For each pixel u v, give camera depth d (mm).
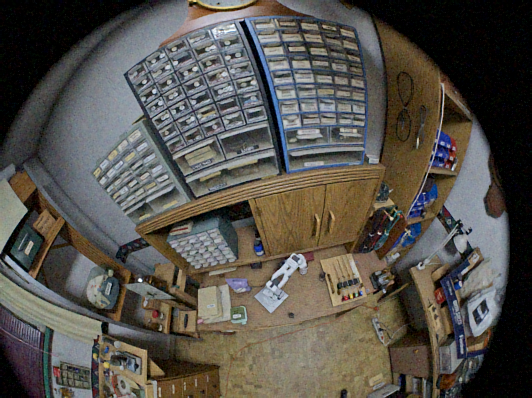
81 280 627
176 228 657
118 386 425
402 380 424
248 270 977
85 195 591
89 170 475
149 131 277
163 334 904
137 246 1099
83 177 490
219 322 820
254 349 1214
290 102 281
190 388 672
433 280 424
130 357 483
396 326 825
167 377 583
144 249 1141
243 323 726
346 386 719
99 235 861
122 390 409
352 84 157
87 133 307
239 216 926
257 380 1016
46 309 242
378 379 608
